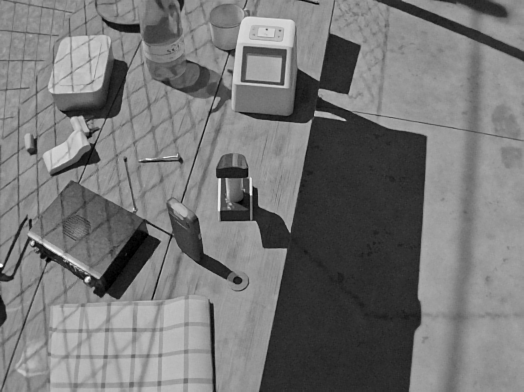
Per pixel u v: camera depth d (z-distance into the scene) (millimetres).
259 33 1269
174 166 1269
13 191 1231
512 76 2470
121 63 1436
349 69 2468
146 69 1424
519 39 2603
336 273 1965
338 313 1889
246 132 1320
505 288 1933
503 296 1917
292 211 1211
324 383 1764
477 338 1838
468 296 1919
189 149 1294
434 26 2629
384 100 2377
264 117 1344
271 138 1311
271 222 1197
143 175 1256
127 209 1210
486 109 2363
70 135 1269
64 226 1123
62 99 1313
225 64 1438
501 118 2338
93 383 1001
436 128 2303
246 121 1337
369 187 2150
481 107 2368
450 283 1945
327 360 1804
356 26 2615
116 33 1495
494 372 1775
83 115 1345
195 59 1442
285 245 1169
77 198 1157
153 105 1361
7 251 1152
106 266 1078
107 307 1079
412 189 2147
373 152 2235
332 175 2177
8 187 1236
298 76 1413
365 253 2006
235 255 1156
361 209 2100
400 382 1764
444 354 1811
